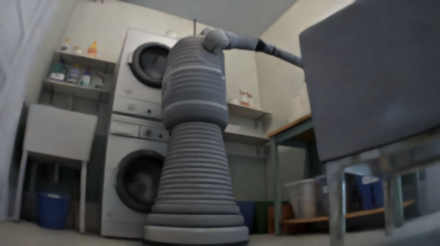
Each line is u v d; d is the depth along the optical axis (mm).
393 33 470
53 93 2193
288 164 2692
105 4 2800
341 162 562
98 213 1924
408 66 432
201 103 1412
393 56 467
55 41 2200
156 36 2172
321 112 623
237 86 3284
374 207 1240
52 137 1559
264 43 1818
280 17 3207
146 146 1806
